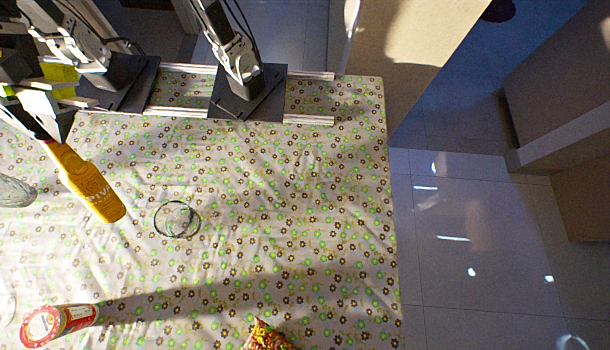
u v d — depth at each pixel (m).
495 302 1.342
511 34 2.078
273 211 0.632
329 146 0.702
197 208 0.630
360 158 0.691
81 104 0.324
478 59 1.970
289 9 2.128
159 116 0.726
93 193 0.444
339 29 1.188
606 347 1.277
